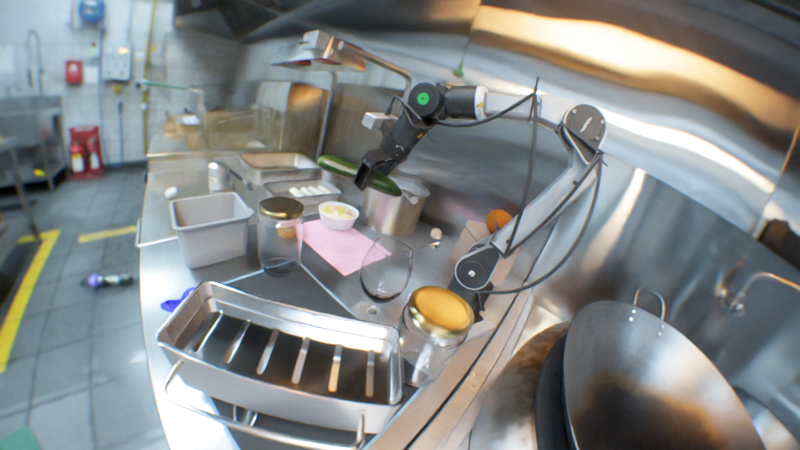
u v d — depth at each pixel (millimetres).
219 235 382
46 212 875
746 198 291
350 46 543
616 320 352
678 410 215
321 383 204
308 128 1113
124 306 795
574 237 583
